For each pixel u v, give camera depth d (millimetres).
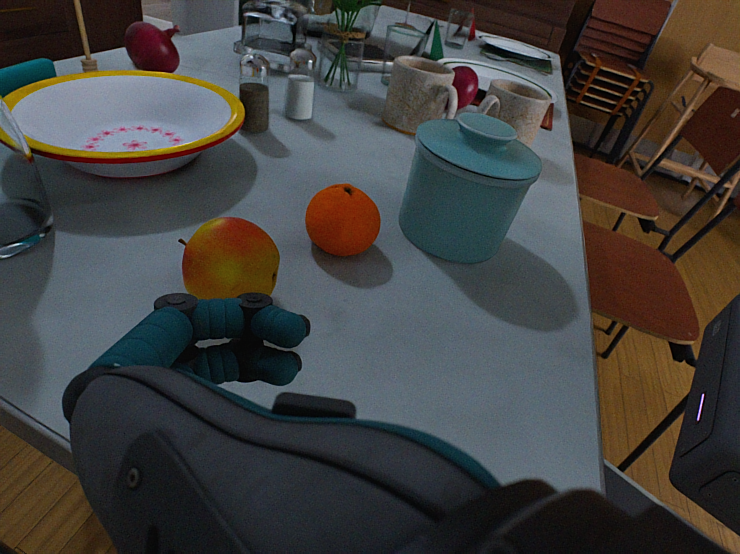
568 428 245
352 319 284
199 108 444
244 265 233
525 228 424
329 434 54
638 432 1136
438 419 236
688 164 2784
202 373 128
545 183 525
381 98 669
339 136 519
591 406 261
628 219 2227
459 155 307
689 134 1318
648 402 1230
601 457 233
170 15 4074
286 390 233
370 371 254
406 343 276
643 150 2853
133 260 289
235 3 2816
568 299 345
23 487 767
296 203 383
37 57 1946
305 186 409
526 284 350
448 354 275
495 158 312
